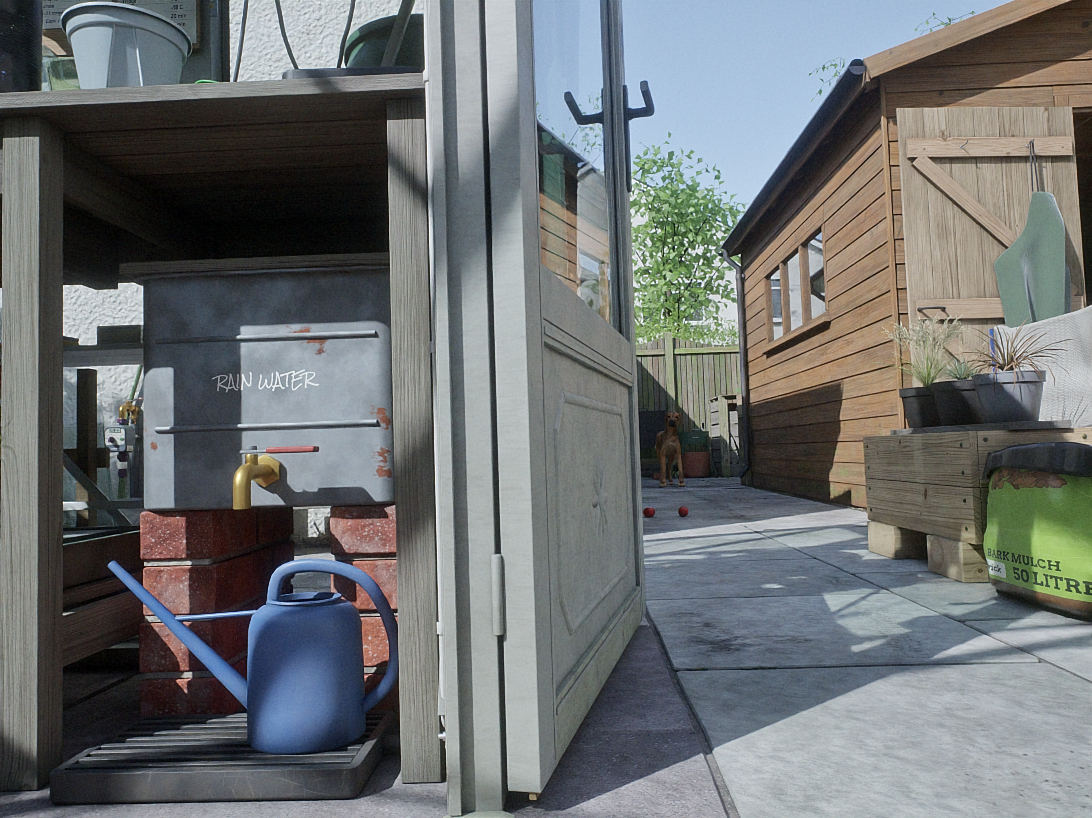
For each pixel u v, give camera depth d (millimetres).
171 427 1063
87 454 1525
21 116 938
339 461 1056
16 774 894
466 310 822
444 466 802
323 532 3280
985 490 1950
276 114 955
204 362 1070
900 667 1273
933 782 841
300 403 1062
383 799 842
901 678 1213
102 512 2878
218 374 1068
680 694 1184
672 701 1136
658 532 3422
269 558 1255
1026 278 3564
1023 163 3671
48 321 939
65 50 1474
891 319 3760
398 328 907
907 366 3701
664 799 821
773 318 6128
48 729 914
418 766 880
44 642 912
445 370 807
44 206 939
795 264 6227
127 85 972
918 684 1181
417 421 901
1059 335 2296
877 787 833
